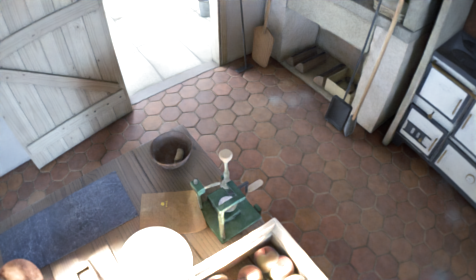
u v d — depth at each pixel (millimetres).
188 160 1046
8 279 591
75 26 1545
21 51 1367
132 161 1040
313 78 2527
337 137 2109
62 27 1485
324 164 1958
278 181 1872
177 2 3626
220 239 842
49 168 1910
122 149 2037
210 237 858
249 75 2571
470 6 1513
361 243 1572
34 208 890
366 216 1688
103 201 926
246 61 2565
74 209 899
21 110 1562
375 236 1595
